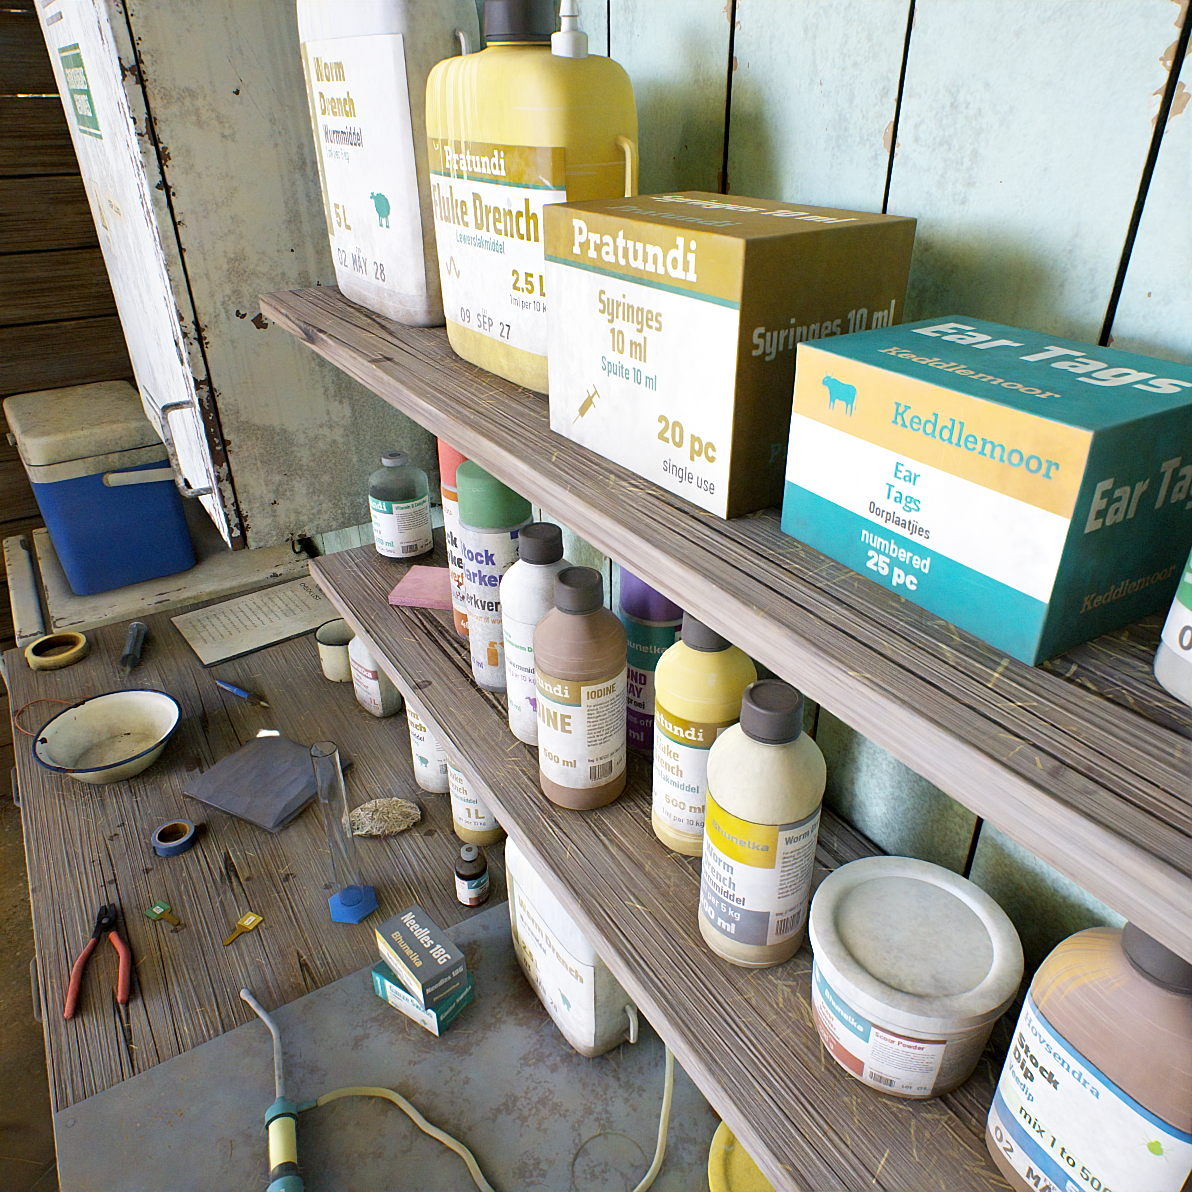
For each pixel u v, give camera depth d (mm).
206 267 1000
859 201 548
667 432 472
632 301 466
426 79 718
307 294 955
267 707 1545
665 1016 563
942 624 364
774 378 430
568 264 506
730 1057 539
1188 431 321
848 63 529
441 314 807
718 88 622
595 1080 960
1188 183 398
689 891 649
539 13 576
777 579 398
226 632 1751
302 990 1062
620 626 675
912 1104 514
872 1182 478
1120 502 318
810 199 579
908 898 539
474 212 630
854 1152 492
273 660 1672
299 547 2104
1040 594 324
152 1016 1036
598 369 509
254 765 1393
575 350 524
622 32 692
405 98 719
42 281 2145
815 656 347
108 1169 890
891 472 369
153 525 1927
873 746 664
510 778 757
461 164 626
